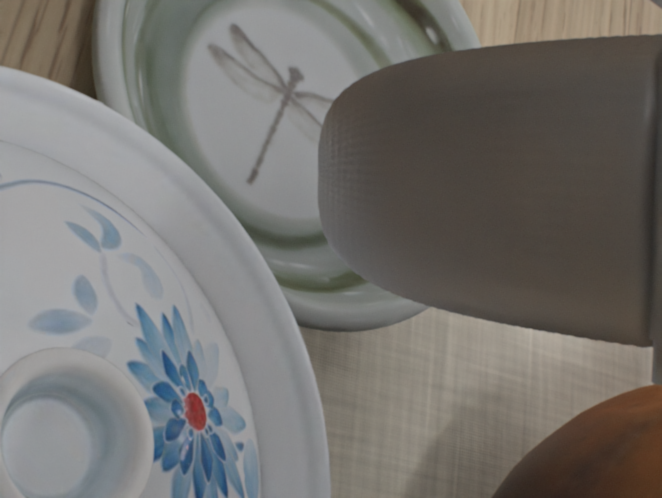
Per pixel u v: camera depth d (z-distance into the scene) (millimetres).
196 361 157
